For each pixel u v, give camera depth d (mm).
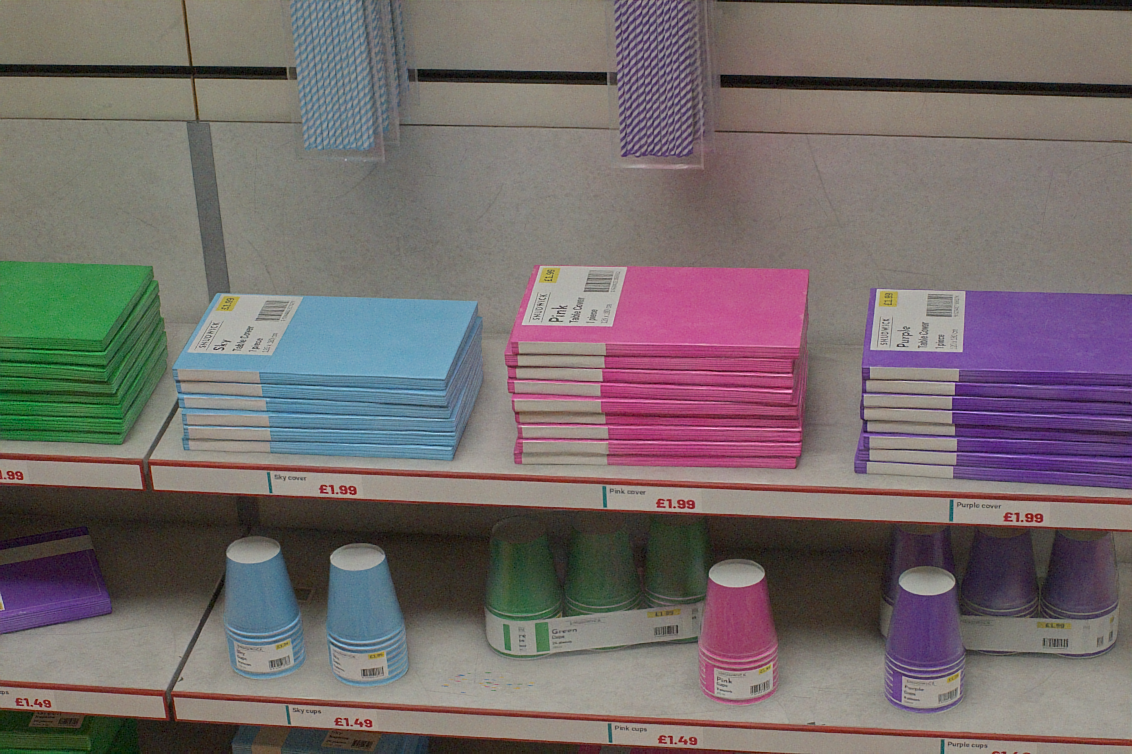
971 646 2944
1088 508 2710
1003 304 2791
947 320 2765
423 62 2897
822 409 2880
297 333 2867
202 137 2980
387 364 2800
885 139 2868
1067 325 2747
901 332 2747
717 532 3154
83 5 2918
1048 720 2842
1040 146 2846
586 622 2960
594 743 2901
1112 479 2713
